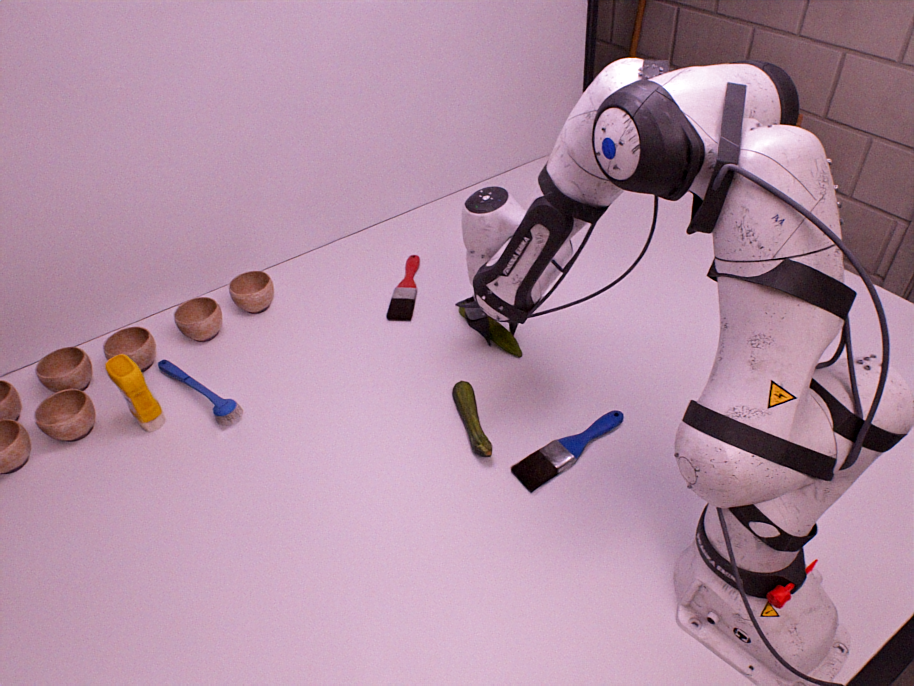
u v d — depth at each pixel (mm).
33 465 1136
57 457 1146
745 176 569
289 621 905
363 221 1614
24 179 1152
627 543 961
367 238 1596
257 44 1255
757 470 612
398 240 1582
